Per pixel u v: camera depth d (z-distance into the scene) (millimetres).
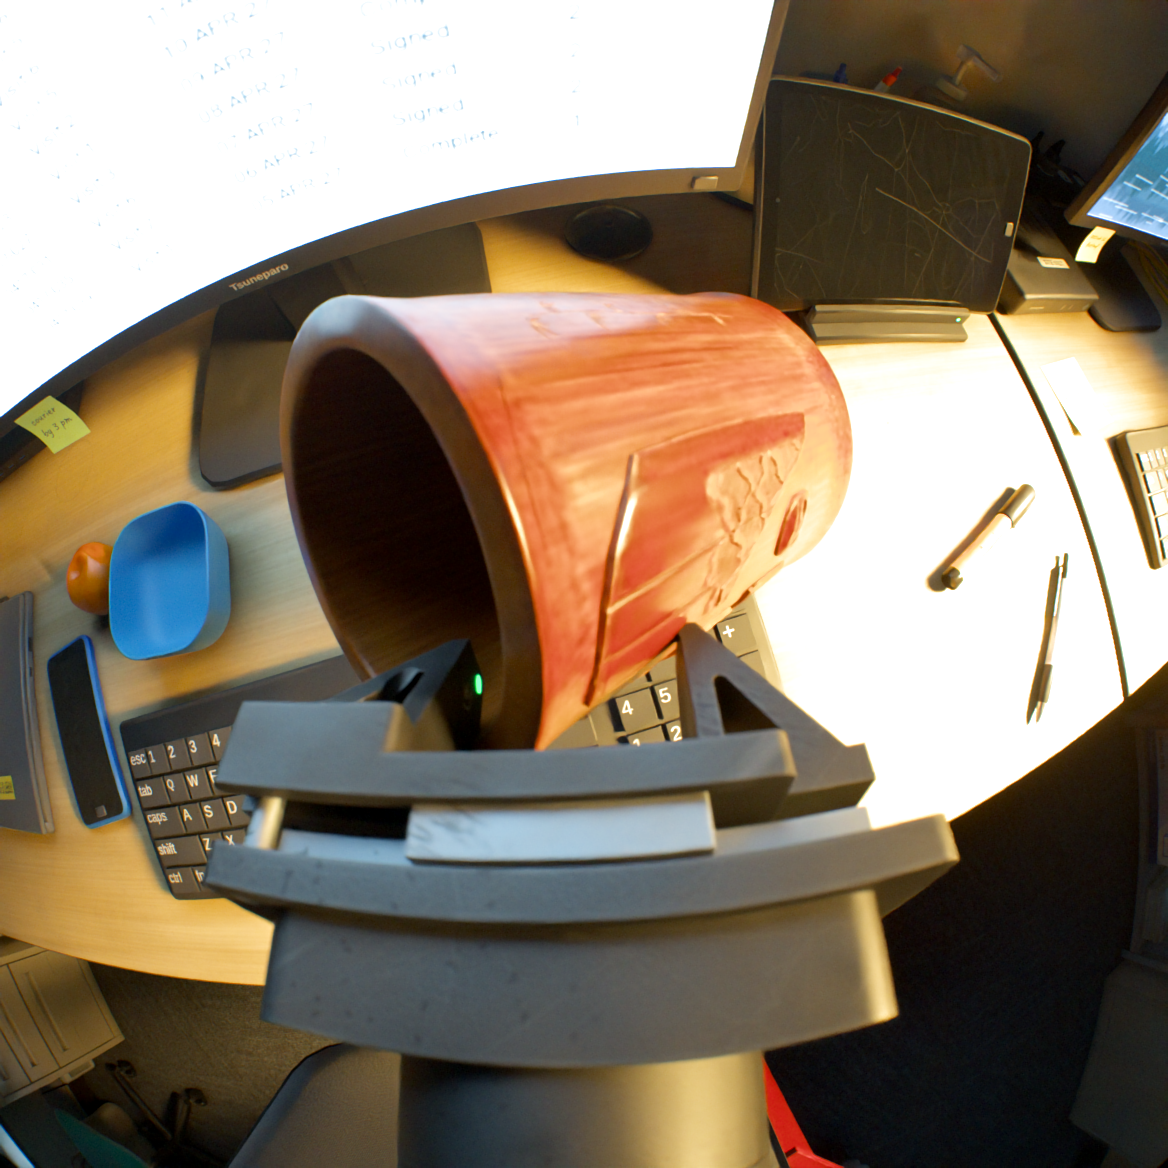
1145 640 314
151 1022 843
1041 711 298
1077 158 420
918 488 340
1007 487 341
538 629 83
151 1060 804
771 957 52
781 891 55
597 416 95
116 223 154
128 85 90
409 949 56
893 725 309
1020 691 310
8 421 226
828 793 90
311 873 60
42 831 271
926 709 311
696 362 122
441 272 364
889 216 287
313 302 319
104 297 191
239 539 337
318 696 297
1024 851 941
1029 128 393
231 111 132
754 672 111
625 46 153
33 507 349
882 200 277
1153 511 320
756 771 67
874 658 318
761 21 138
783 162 258
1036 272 345
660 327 123
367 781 71
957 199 270
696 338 128
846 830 67
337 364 118
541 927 58
